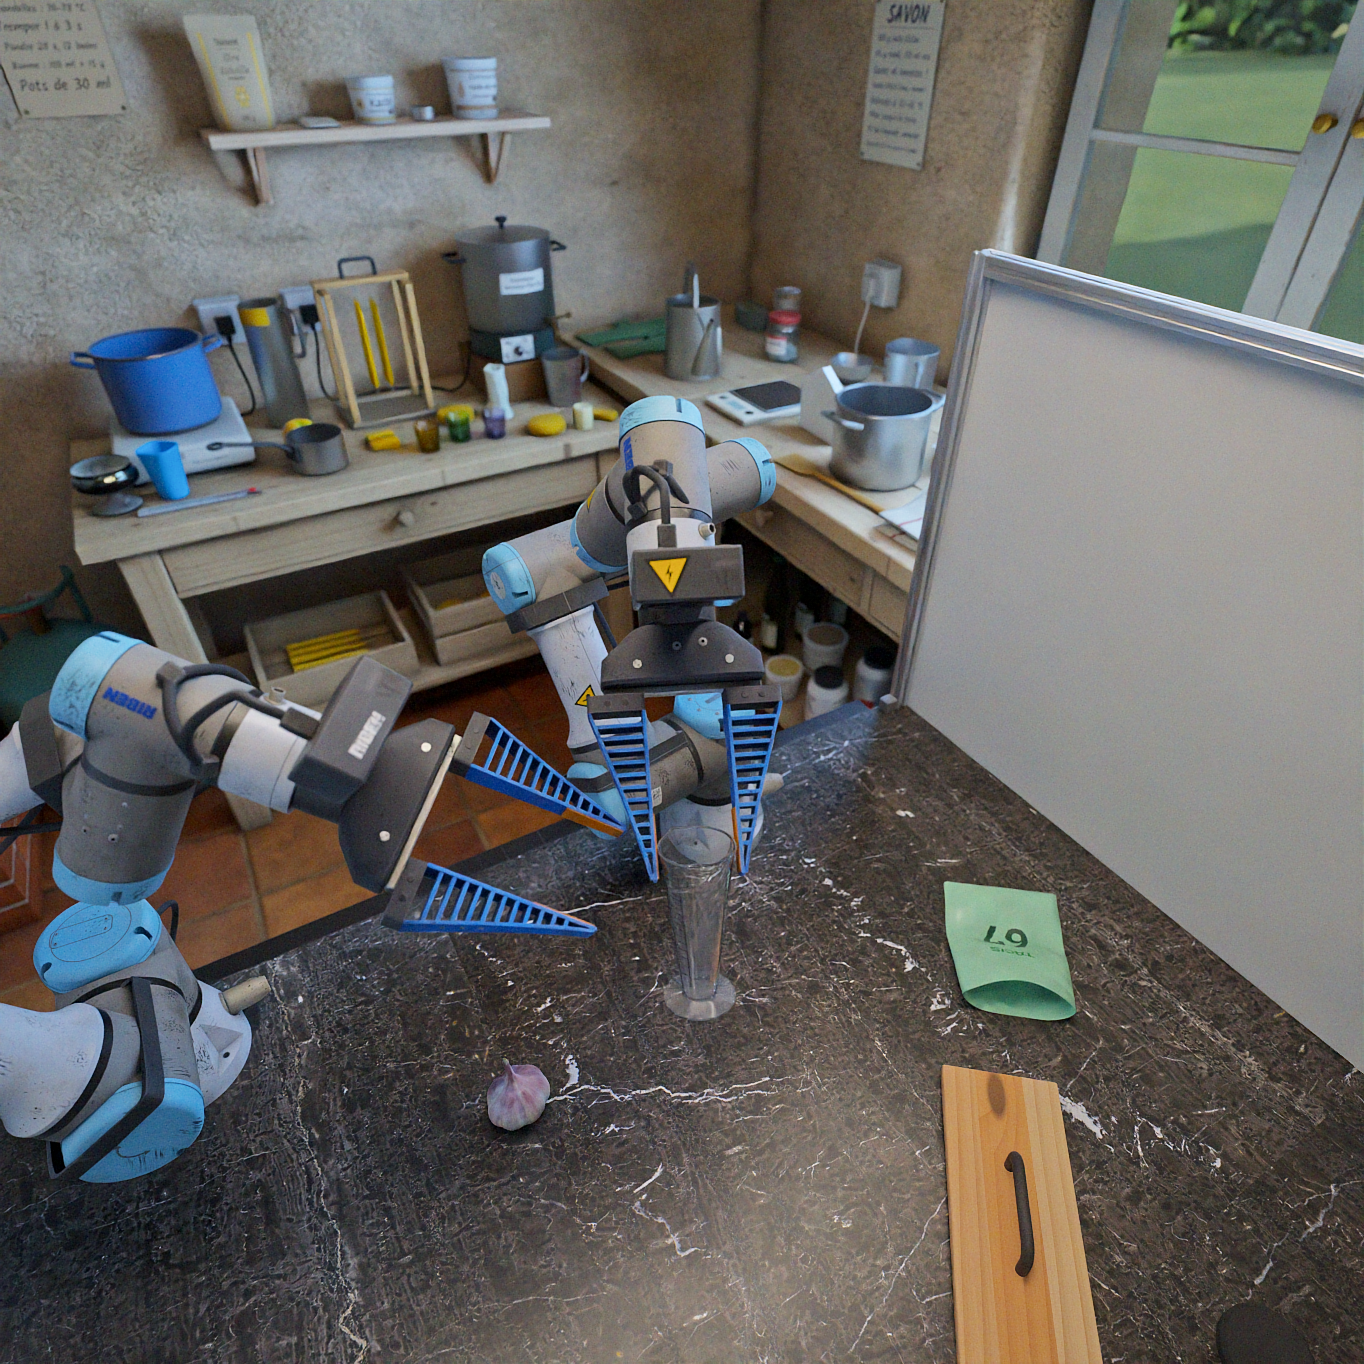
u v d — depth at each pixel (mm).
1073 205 1718
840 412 1546
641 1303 690
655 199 2302
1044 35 1581
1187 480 802
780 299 2256
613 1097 820
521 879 1024
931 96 1802
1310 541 727
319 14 1756
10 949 1826
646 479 605
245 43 1655
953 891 997
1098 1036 868
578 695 890
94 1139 614
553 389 2048
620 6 2017
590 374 2299
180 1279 704
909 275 2012
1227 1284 700
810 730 1236
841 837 1074
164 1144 653
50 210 1724
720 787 986
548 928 538
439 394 2143
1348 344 658
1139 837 981
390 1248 721
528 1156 778
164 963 736
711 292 2525
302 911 1901
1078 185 1697
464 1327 678
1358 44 1259
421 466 1813
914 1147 784
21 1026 592
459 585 2440
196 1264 712
